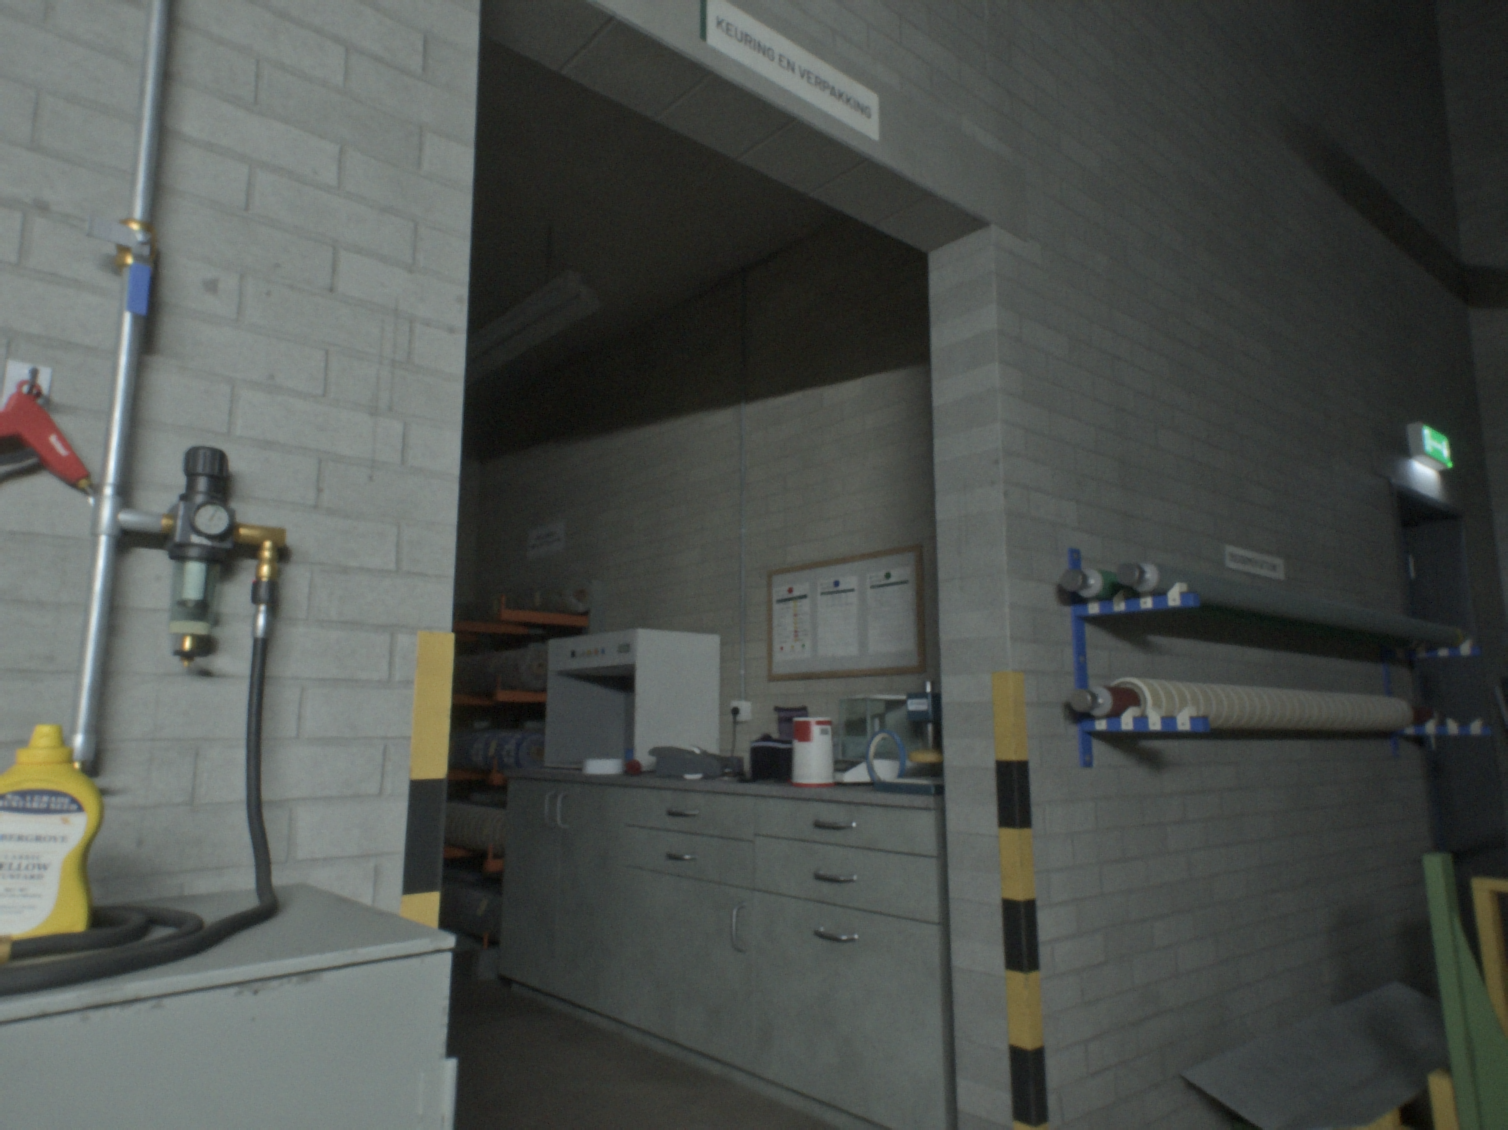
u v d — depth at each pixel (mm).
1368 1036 2963
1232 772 2924
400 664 1358
